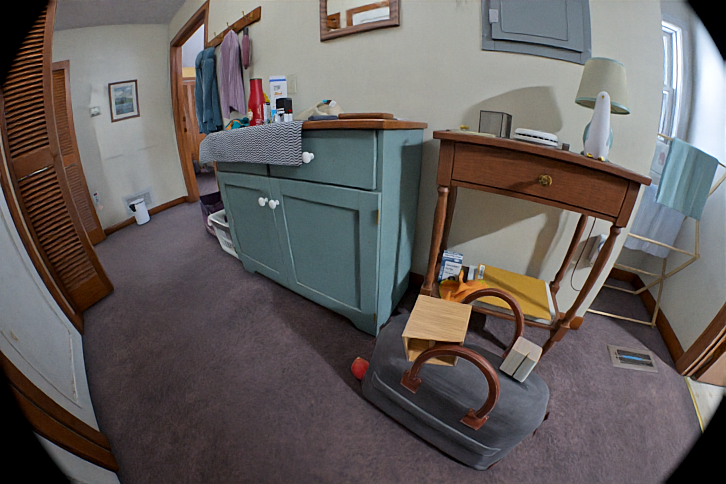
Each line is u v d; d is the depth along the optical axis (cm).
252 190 88.9
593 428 36.7
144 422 38.7
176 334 77.9
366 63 82.5
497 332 86.2
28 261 30.7
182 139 208.6
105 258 122.5
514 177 49.5
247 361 73.4
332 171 64.3
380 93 86.0
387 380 51.0
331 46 85.4
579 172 40.1
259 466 39.2
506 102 64.7
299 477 38.4
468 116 73.8
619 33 30.2
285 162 67.8
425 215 99.4
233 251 135.9
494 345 80.2
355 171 60.5
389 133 56.1
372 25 71.8
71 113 86.5
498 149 48.9
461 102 72.8
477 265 95.9
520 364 36.4
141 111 165.4
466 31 59.3
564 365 63.8
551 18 41.2
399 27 69.2
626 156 47.2
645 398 34.6
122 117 147.0
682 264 49.7
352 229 69.6
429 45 68.0
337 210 69.5
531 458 36.6
